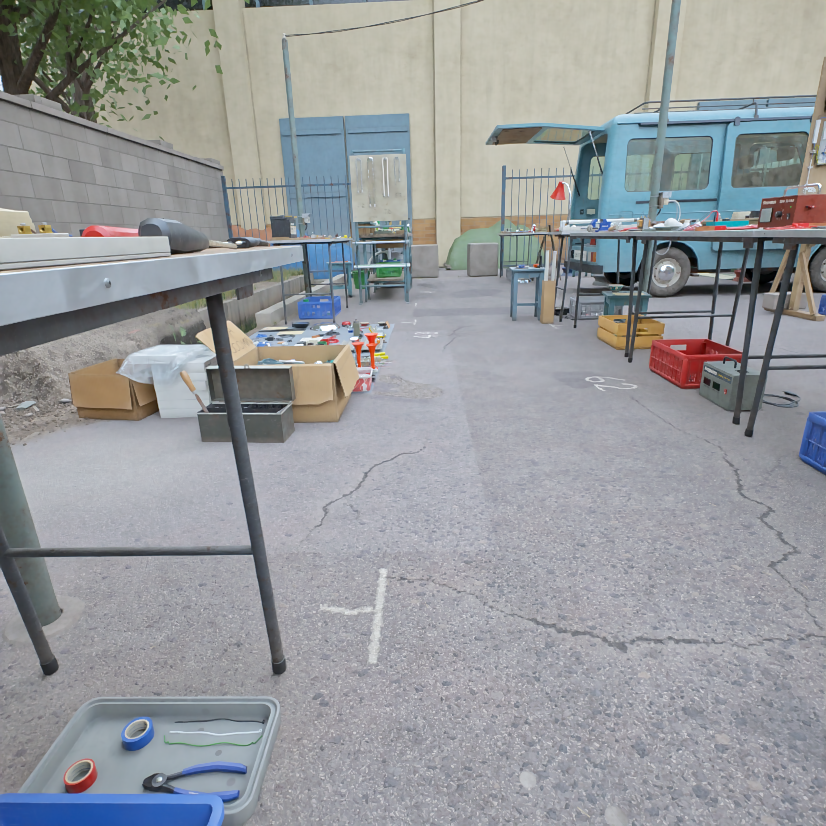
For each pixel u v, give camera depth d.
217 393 2.196
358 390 2.671
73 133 5.270
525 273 4.552
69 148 5.206
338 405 2.279
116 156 6.002
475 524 1.432
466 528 1.414
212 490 1.675
